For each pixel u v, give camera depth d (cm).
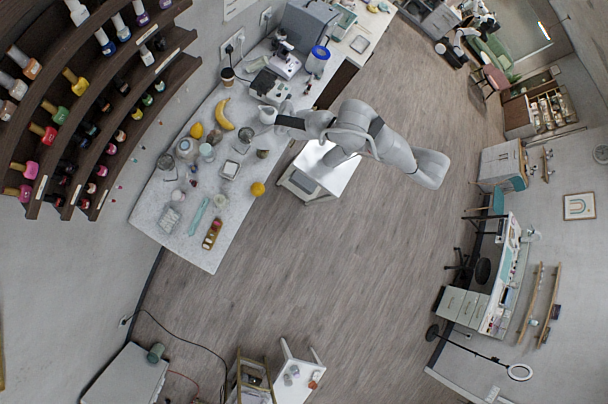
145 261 110.5
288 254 169.9
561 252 115.4
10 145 8.9
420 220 215.0
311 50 88.2
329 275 178.5
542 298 117.7
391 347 192.0
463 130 263.4
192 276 146.0
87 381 49.9
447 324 220.6
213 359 141.7
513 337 127.5
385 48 231.0
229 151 86.5
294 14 78.1
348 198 190.2
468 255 230.3
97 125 30.8
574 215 109.1
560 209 132.1
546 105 227.8
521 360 101.4
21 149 13.8
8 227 13.7
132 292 104.2
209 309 146.9
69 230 36.9
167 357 129.5
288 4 73.4
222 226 83.1
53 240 30.3
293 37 92.6
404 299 200.7
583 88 124.8
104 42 19.7
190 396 128.5
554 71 198.3
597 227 73.8
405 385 195.4
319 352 168.9
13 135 8.9
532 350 96.4
